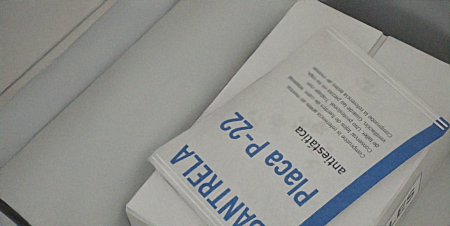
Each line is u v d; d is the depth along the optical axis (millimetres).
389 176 530
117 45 659
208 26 672
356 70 564
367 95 552
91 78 656
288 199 520
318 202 519
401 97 552
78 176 617
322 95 554
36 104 623
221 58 657
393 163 529
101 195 609
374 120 542
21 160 628
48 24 498
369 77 561
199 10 681
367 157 530
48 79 618
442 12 617
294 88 558
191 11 681
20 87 509
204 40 666
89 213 602
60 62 618
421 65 568
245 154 538
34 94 615
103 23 632
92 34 629
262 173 530
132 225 553
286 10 674
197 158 541
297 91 557
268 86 561
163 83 650
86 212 603
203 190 531
